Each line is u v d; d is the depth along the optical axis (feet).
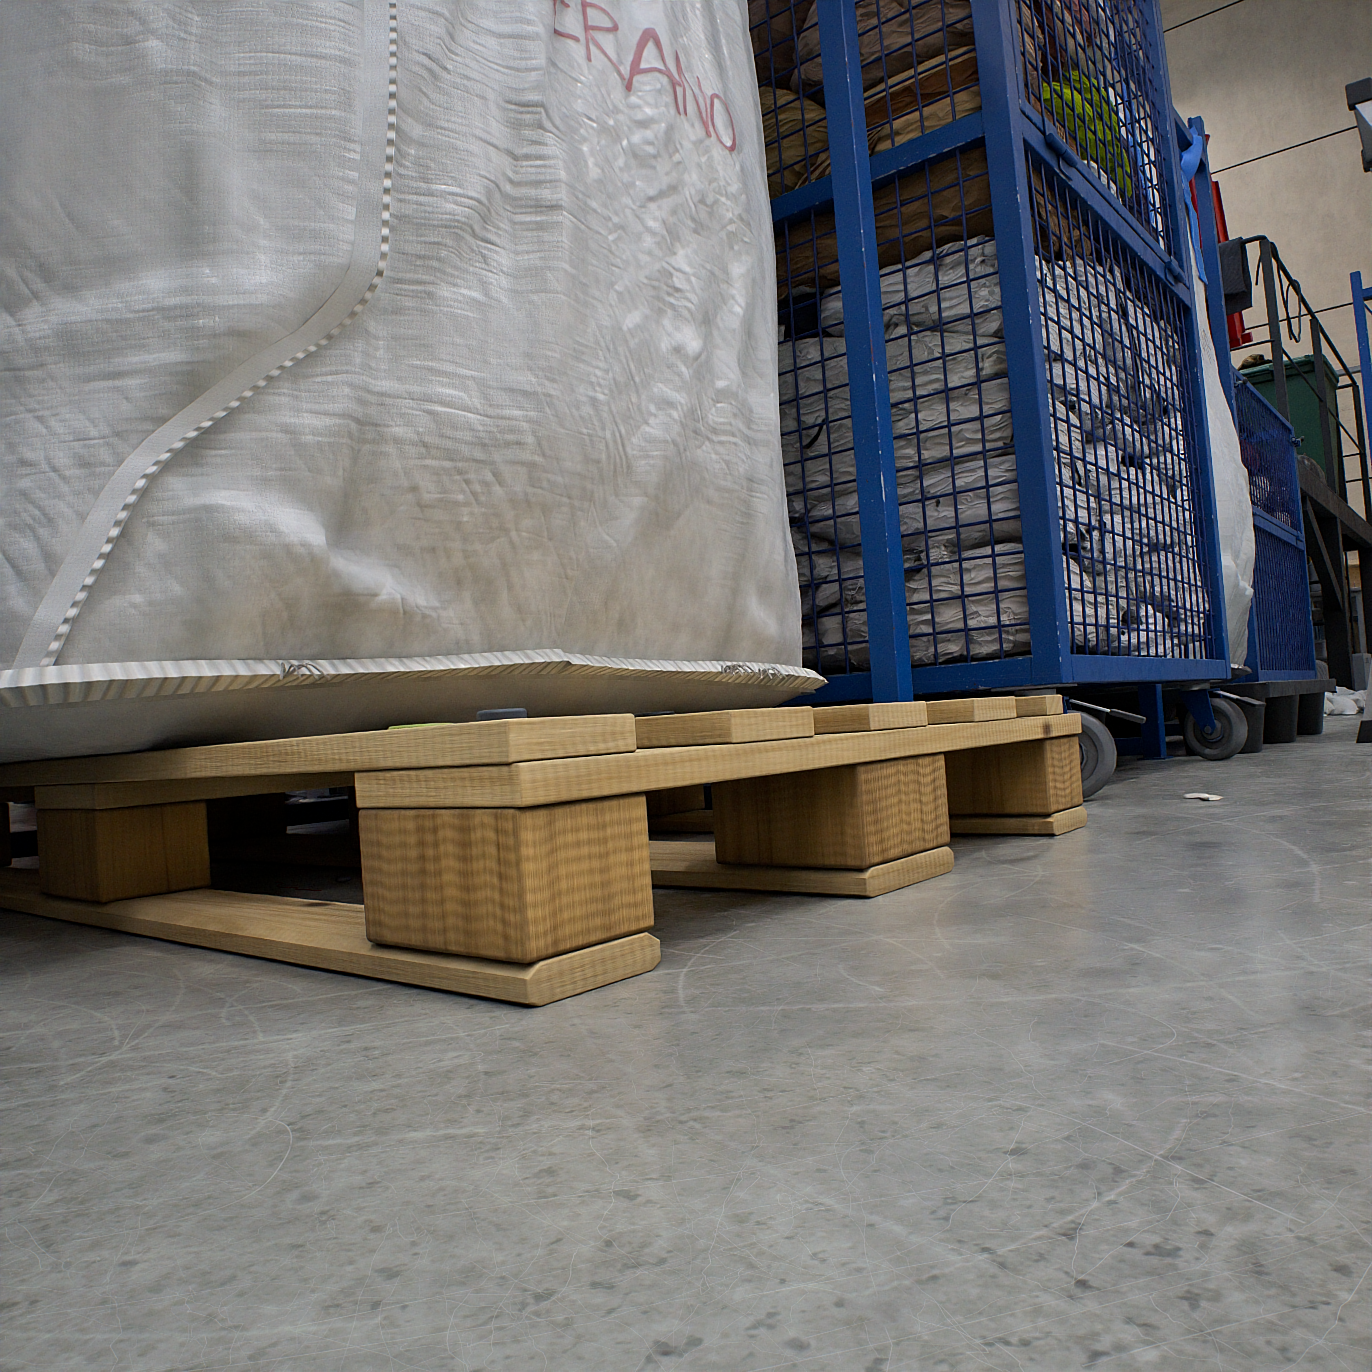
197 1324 0.791
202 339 2.293
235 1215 0.988
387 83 2.498
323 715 2.835
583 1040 1.518
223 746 2.330
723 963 1.960
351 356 2.541
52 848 3.015
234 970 2.172
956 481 4.900
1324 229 38.402
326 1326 0.782
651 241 3.294
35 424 2.275
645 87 3.375
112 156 2.298
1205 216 10.303
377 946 2.002
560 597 3.192
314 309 2.446
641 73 3.388
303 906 2.543
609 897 1.867
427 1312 0.797
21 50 2.288
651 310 3.283
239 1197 1.029
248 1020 1.745
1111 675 5.049
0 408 2.275
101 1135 1.222
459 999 1.811
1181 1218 0.858
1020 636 4.737
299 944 2.143
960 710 3.083
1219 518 8.251
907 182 5.035
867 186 4.612
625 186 3.258
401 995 1.866
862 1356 0.704
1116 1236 0.839
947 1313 0.749
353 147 2.463
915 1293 0.780
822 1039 1.444
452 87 2.743
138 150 2.298
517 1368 0.716
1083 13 6.007
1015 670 4.664
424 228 2.661
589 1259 0.868
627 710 3.746
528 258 2.899
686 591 3.585
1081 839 3.367
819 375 5.359
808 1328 0.744
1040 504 4.572
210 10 2.381
